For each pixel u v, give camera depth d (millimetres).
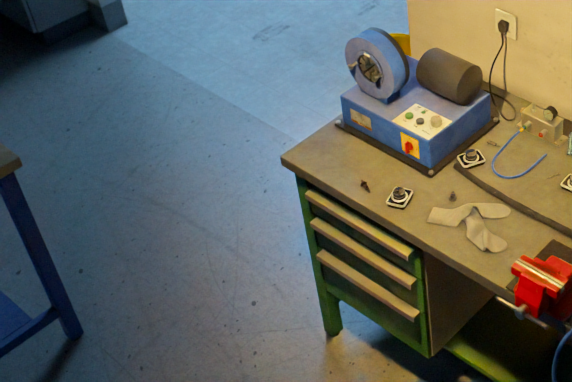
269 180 4033
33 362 3278
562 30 2833
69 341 3350
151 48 4863
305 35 4952
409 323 2915
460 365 3254
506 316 3197
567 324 2319
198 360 3279
